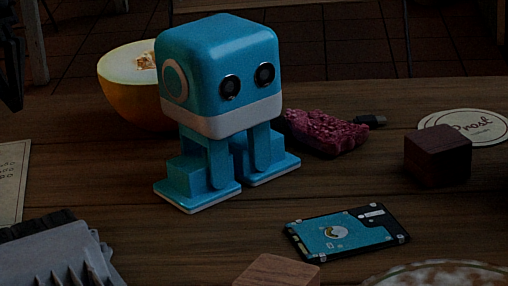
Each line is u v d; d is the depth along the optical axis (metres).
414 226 0.871
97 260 0.809
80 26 3.889
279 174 0.979
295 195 0.942
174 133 1.096
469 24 3.526
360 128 1.016
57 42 3.736
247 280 0.749
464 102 1.105
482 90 1.133
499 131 1.022
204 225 0.907
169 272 0.840
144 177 1.005
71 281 0.794
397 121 1.073
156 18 3.881
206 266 0.843
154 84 1.010
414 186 0.937
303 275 0.748
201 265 0.846
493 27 3.336
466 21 3.559
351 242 0.844
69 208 0.876
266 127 0.953
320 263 0.831
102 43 3.666
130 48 1.118
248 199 0.946
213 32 0.892
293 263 0.765
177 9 1.570
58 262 0.795
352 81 1.187
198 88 0.873
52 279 0.790
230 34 0.883
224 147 0.928
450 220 0.874
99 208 0.954
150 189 0.980
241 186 0.969
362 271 0.814
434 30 3.490
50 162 1.058
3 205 0.974
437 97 1.124
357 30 3.546
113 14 3.990
